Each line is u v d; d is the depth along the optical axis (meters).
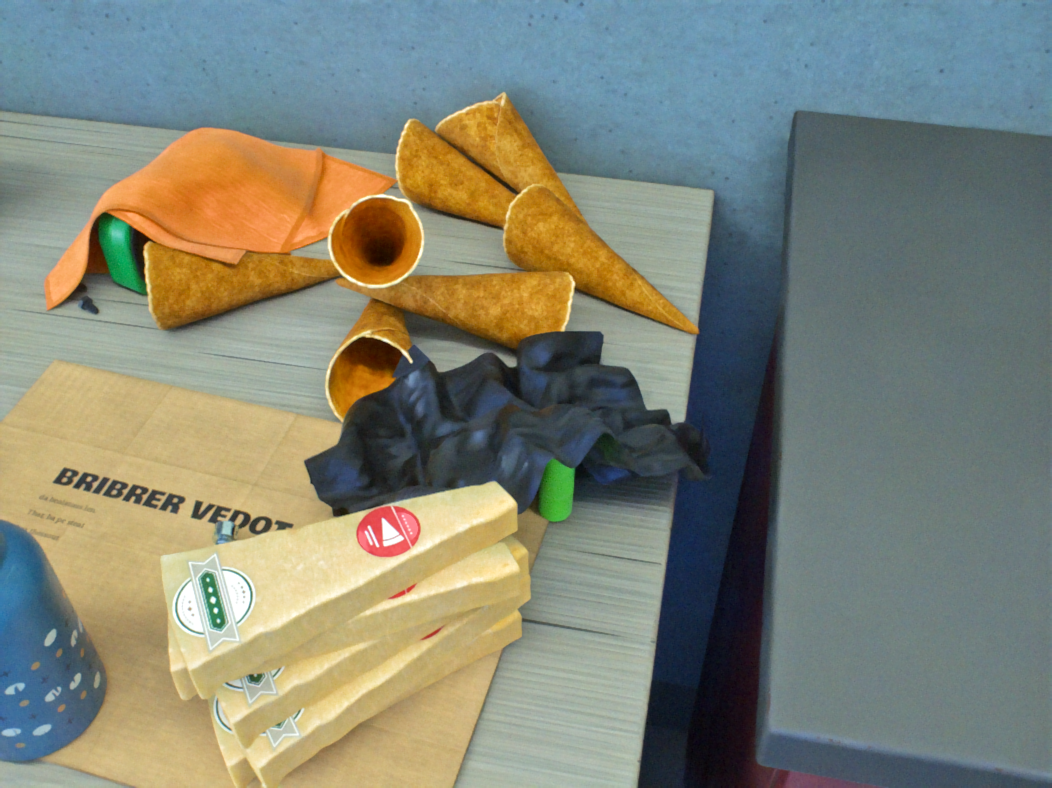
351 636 0.507
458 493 0.522
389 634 0.520
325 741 0.521
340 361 0.710
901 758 0.469
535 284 0.722
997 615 0.515
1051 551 0.541
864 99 0.818
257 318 0.782
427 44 0.856
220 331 0.772
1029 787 0.465
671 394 0.729
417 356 0.684
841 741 0.471
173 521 0.648
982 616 0.514
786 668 0.495
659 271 0.820
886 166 0.776
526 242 0.780
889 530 0.550
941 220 0.732
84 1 0.887
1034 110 0.799
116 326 0.776
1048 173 0.771
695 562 1.255
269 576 0.489
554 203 0.787
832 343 0.647
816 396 0.616
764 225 0.914
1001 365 0.634
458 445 0.586
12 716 0.512
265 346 0.762
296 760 0.514
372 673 0.528
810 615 0.515
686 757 1.473
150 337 0.768
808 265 0.698
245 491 0.664
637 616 0.608
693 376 1.051
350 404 0.706
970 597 0.522
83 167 0.915
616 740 0.556
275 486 0.667
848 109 0.826
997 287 0.683
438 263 0.826
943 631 0.509
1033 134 0.807
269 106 0.925
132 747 0.548
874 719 0.477
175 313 0.745
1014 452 0.586
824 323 0.659
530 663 0.587
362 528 0.507
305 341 0.765
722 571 1.257
